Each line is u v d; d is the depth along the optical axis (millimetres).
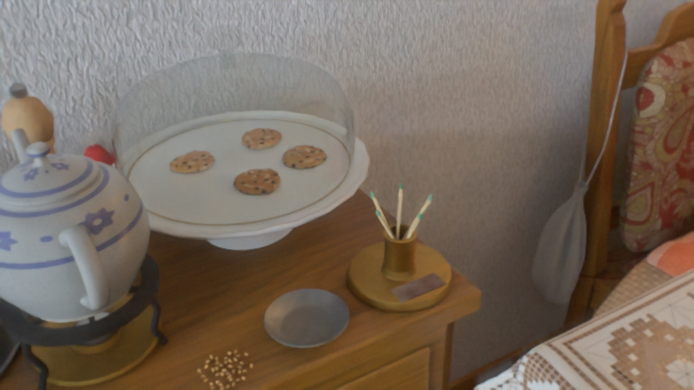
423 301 623
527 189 1324
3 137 757
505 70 1134
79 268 441
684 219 1240
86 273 441
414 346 648
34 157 480
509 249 1388
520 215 1352
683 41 1100
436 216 1217
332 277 677
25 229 458
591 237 1229
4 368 562
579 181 1188
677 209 1212
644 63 1135
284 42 889
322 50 925
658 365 642
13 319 524
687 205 1226
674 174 1167
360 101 1002
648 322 697
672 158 1147
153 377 560
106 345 572
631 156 1147
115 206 493
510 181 1283
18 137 582
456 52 1057
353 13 924
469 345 1480
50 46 739
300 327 605
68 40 746
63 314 503
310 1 881
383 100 1024
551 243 1240
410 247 636
